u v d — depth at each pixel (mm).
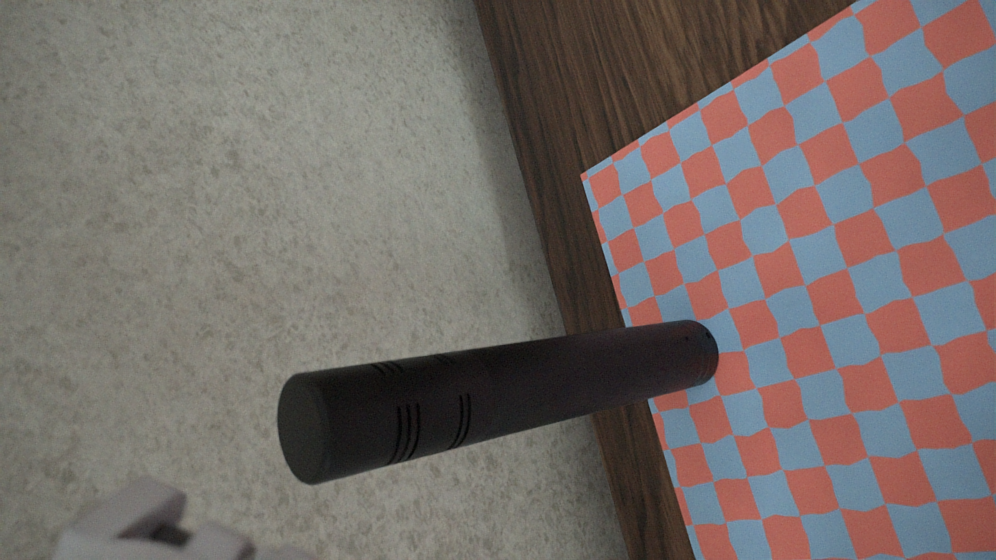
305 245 288
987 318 200
